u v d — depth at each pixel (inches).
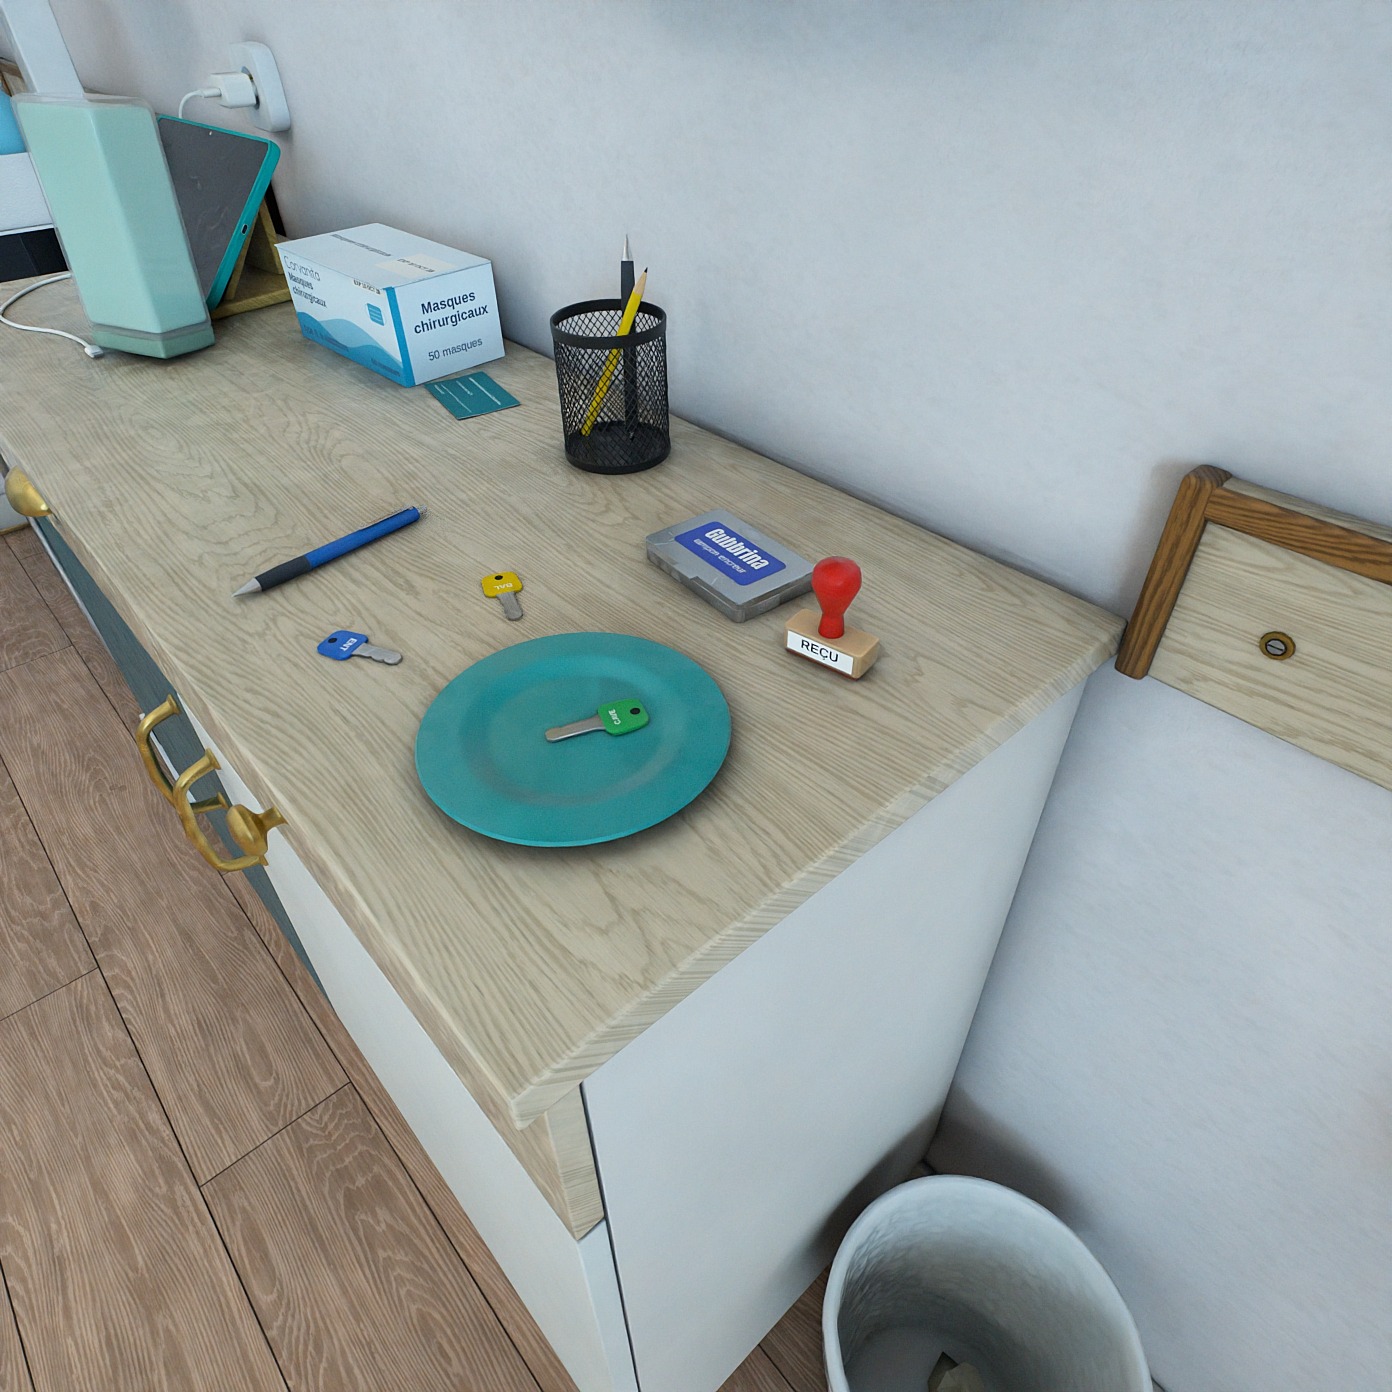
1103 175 17.40
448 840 15.93
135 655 37.46
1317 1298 26.28
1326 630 17.41
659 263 27.60
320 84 38.25
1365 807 18.99
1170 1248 30.22
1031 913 27.99
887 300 22.15
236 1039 49.22
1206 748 21.07
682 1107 17.85
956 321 21.01
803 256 23.45
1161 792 22.52
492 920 14.63
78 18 57.08
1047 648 19.69
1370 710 17.46
